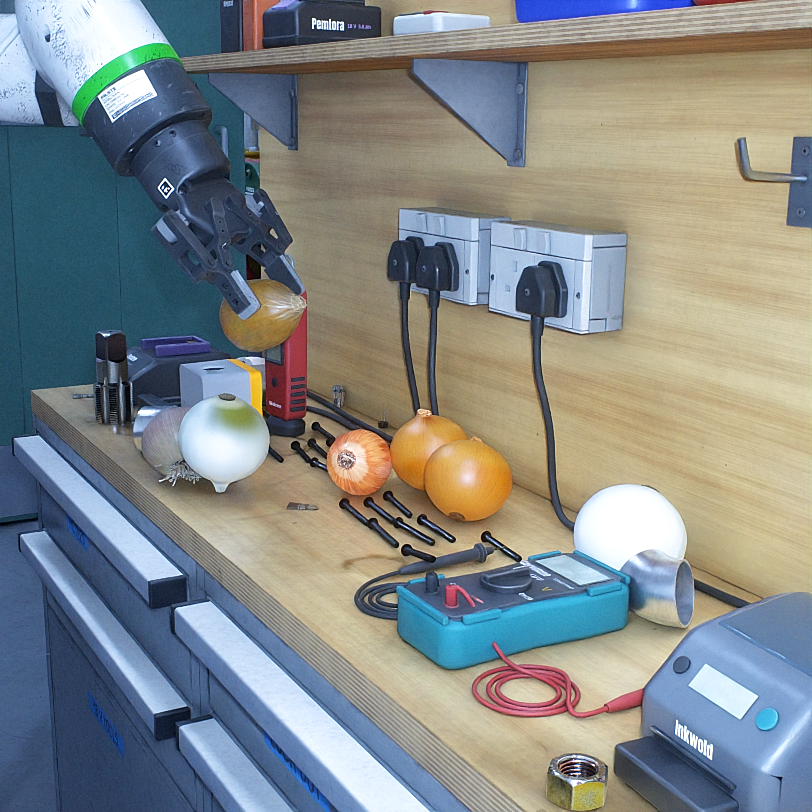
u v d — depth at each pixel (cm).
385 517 114.2
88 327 381.8
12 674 281.2
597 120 108.3
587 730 75.6
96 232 376.7
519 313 113.9
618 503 94.5
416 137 136.0
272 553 105.4
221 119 388.9
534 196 117.8
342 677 86.0
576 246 105.3
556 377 117.7
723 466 99.0
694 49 90.6
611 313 107.2
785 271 91.1
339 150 152.8
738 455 97.4
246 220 105.8
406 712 77.9
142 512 125.1
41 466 149.8
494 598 86.1
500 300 116.4
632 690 81.0
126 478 128.8
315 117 157.7
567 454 117.5
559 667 84.3
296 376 142.2
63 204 370.0
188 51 379.0
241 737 105.8
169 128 102.8
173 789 125.8
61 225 371.0
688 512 103.2
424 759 76.4
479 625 83.4
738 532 98.3
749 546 97.3
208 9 379.3
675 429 103.6
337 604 94.6
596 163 109.1
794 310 90.7
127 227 381.2
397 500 118.1
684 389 102.1
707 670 68.5
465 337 131.4
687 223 99.7
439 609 84.1
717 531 100.4
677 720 67.9
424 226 126.6
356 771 81.1
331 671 87.5
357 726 84.7
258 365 158.7
